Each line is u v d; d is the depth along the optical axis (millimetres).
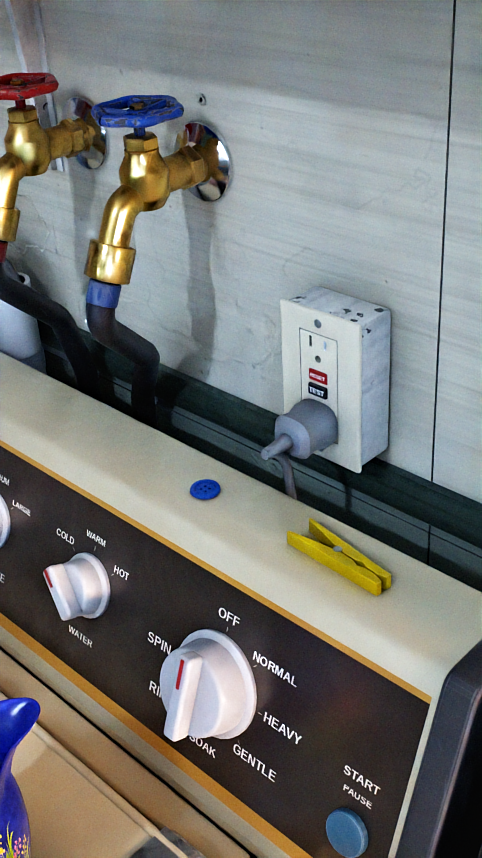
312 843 612
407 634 567
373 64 601
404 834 563
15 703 584
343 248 678
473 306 621
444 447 687
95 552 732
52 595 719
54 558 766
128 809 662
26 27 809
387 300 669
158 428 900
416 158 607
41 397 826
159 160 692
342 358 667
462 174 588
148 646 700
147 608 698
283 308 688
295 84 650
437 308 642
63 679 771
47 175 893
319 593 601
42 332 997
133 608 708
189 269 804
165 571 682
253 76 672
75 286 934
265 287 749
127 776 712
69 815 663
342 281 691
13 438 791
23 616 799
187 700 630
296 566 623
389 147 617
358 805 586
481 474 673
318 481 798
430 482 709
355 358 658
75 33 785
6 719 582
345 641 584
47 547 771
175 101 680
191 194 766
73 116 817
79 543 743
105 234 693
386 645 565
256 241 736
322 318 665
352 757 586
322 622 594
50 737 719
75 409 806
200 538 659
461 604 585
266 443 814
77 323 958
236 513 674
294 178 684
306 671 604
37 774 693
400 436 713
